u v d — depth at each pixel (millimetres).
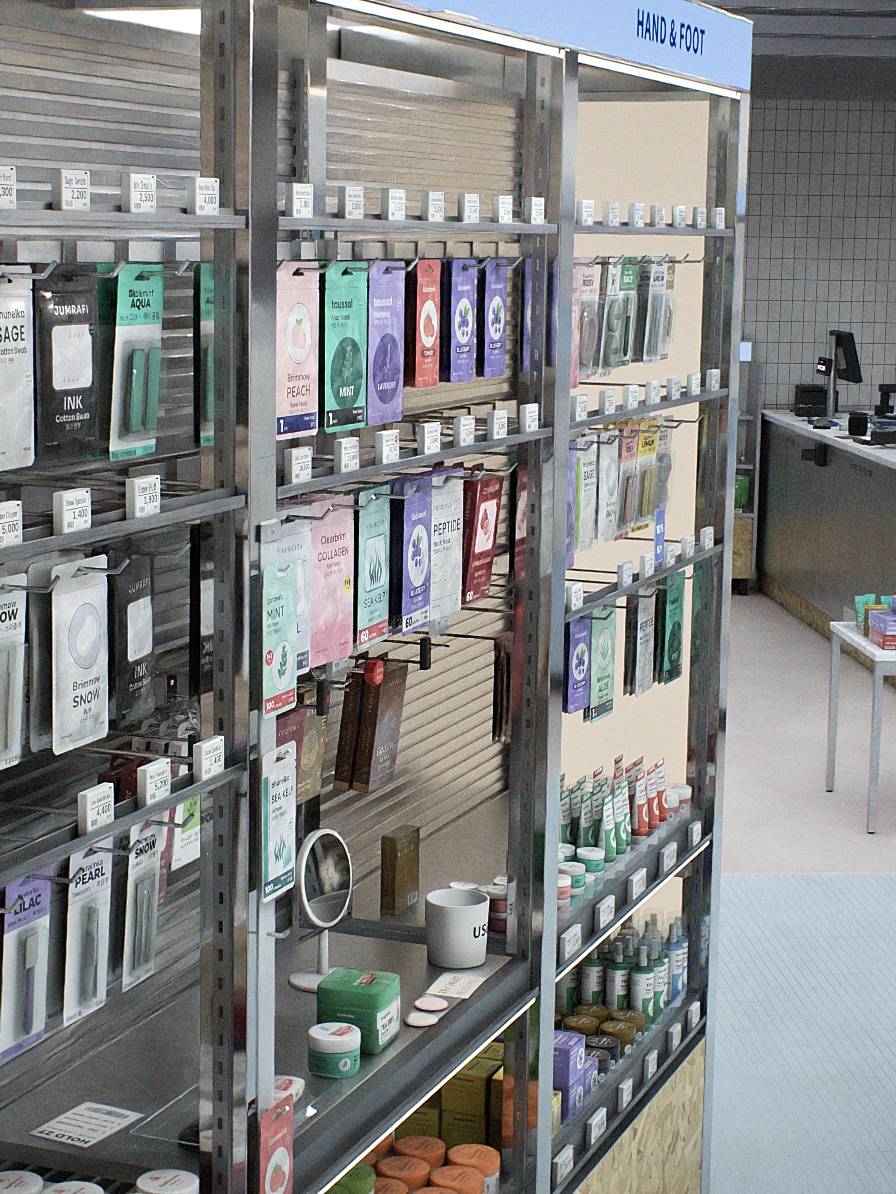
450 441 2812
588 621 3573
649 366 4034
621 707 4141
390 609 2865
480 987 3115
